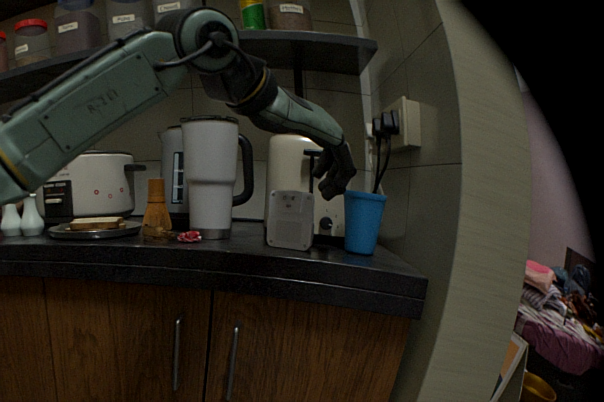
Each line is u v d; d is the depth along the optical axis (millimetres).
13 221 770
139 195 1021
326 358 512
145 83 285
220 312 567
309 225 480
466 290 319
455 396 370
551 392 369
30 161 312
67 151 314
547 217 1781
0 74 800
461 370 355
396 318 434
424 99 325
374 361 474
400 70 385
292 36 493
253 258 486
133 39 266
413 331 449
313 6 558
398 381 491
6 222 770
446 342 357
